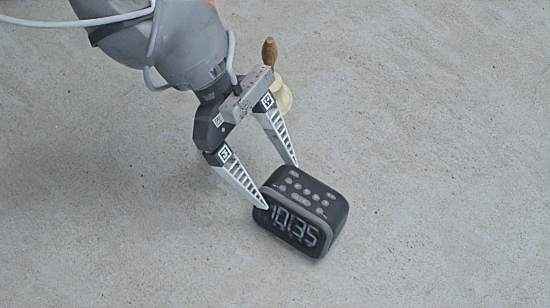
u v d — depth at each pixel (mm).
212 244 1175
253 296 1136
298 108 1300
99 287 1135
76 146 1254
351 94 1317
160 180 1227
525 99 1323
